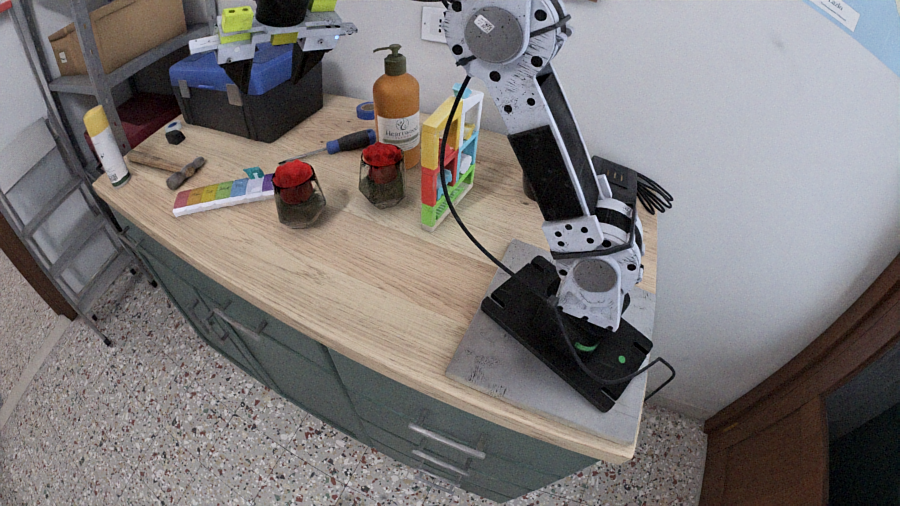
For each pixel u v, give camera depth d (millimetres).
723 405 1140
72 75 717
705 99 556
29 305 1216
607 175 647
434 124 449
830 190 500
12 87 585
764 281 740
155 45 715
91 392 1045
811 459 565
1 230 723
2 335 1030
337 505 1003
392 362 439
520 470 601
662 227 799
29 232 771
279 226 571
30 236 780
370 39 761
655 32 518
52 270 922
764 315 802
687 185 698
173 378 1193
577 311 381
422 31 698
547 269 518
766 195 607
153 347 1261
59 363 1073
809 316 716
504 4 206
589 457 441
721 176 642
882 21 221
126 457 924
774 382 881
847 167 444
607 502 1048
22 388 905
